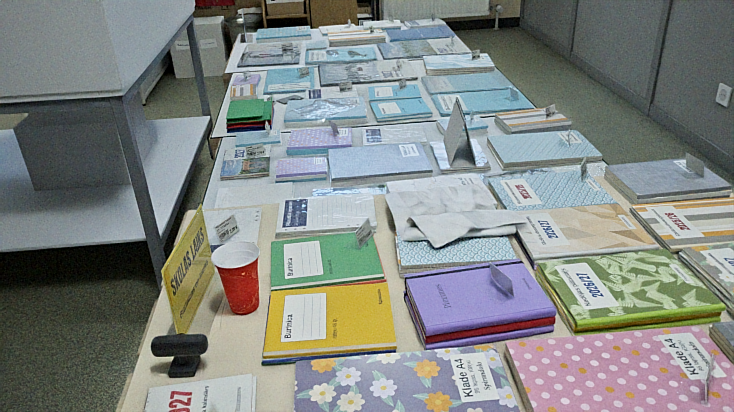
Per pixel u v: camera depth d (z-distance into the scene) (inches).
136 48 72.69
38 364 71.73
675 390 32.46
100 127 87.59
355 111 88.51
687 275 41.02
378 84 102.96
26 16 62.58
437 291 39.76
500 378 33.70
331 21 167.83
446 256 44.45
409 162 72.41
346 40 125.67
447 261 43.88
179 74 170.96
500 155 73.08
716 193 52.00
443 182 53.95
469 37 197.98
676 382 32.95
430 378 33.91
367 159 73.67
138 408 34.52
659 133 123.10
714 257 42.50
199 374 36.64
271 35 132.09
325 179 71.82
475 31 204.68
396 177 70.46
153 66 81.46
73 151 88.97
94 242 77.93
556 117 81.93
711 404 31.56
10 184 93.87
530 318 37.63
